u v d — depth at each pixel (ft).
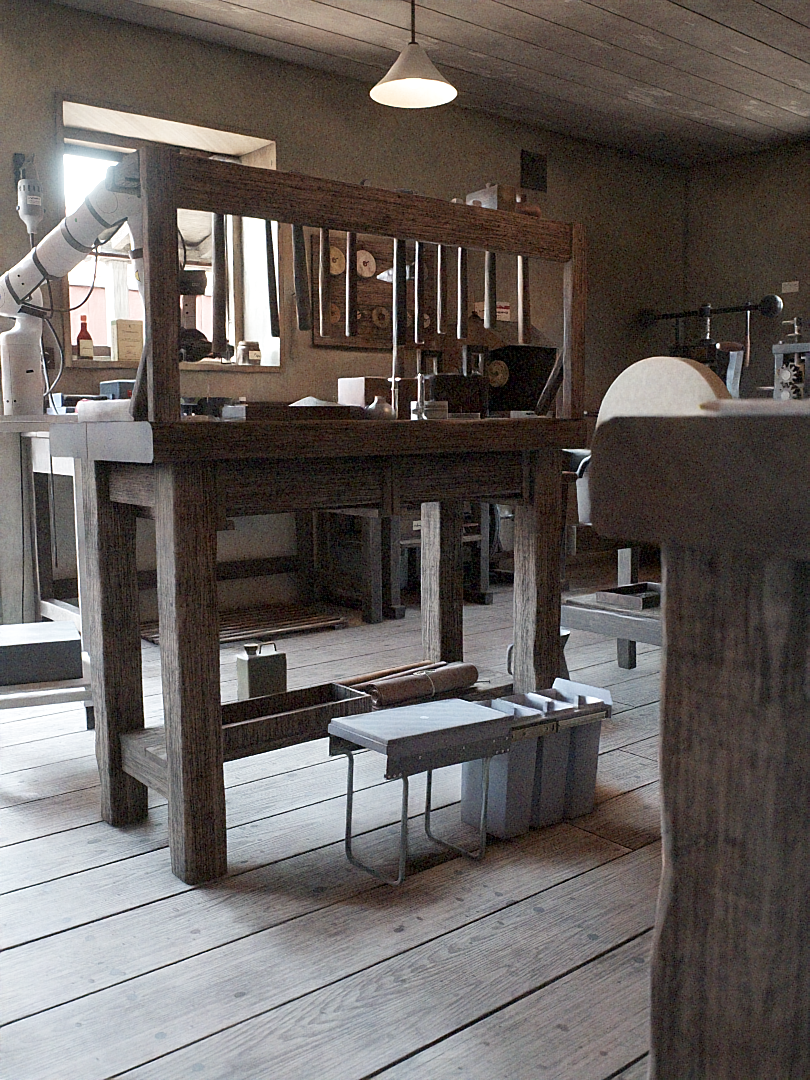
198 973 4.968
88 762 8.102
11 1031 4.475
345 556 15.673
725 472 1.759
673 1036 2.063
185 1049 4.352
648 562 18.818
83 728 9.015
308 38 13.324
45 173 12.194
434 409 6.915
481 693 7.721
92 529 6.604
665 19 12.711
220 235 5.932
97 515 6.526
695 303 20.440
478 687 7.820
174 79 13.144
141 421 6.010
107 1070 4.204
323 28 12.981
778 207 18.818
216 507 5.873
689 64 14.348
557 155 17.880
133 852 6.393
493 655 11.742
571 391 7.520
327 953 5.158
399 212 6.360
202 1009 4.657
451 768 7.929
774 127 17.458
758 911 1.884
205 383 13.856
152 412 5.414
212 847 5.976
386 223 6.302
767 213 19.006
